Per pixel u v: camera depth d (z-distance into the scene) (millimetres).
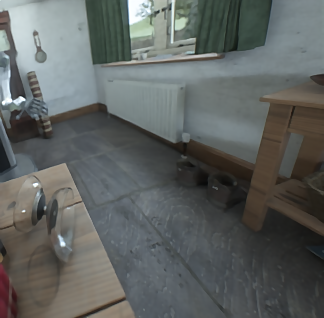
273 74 607
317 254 501
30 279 225
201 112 907
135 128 1547
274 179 518
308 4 499
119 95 1550
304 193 542
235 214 669
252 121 702
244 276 504
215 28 696
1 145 1032
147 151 1185
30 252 258
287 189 567
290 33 545
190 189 822
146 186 902
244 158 766
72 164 1261
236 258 546
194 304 477
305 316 415
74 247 249
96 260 227
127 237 686
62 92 2133
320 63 505
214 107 835
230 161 816
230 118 779
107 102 1845
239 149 776
